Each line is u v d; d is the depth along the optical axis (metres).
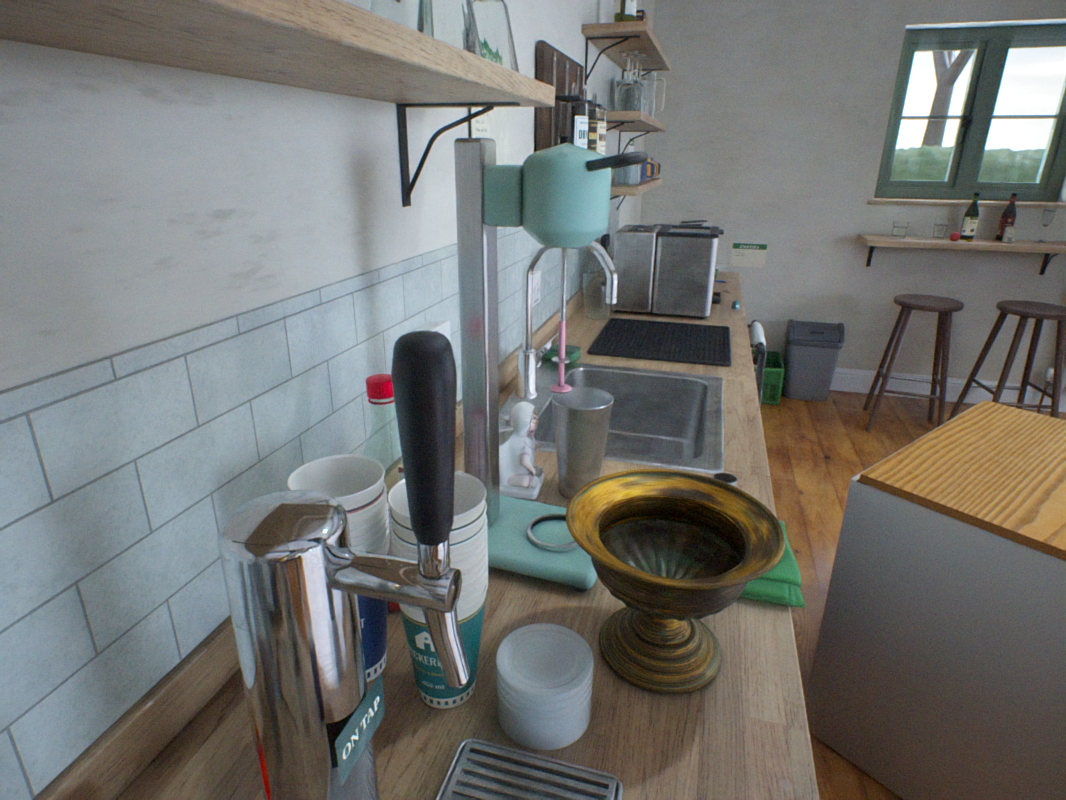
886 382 3.473
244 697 0.664
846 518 1.483
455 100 0.876
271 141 0.692
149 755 0.589
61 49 0.465
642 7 3.294
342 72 0.583
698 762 0.597
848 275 3.959
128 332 0.544
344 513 0.397
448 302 1.193
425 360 0.308
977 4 3.354
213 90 0.606
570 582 0.820
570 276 2.221
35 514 0.474
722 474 1.037
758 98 3.776
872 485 1.417
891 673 1.475
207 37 0.411
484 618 0.780
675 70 3.848
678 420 1.663
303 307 0.764
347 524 0.394
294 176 0.735
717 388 1.550
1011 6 3.318
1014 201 3.518
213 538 0.657
